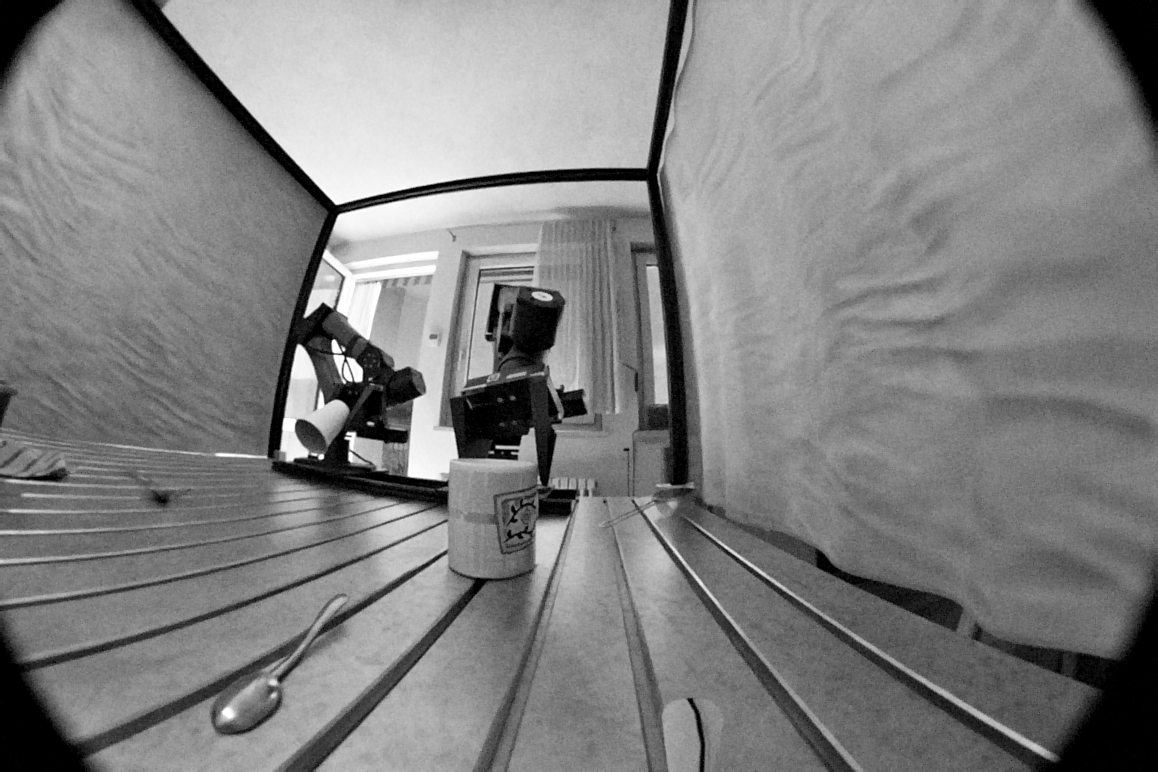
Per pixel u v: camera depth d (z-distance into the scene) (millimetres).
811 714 61
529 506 252
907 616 93
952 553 97
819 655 93
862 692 61
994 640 161
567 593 201
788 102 237
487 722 76
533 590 204
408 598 168
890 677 61
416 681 92
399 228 2158
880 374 173
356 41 832
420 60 987
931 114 93
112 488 141
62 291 171
